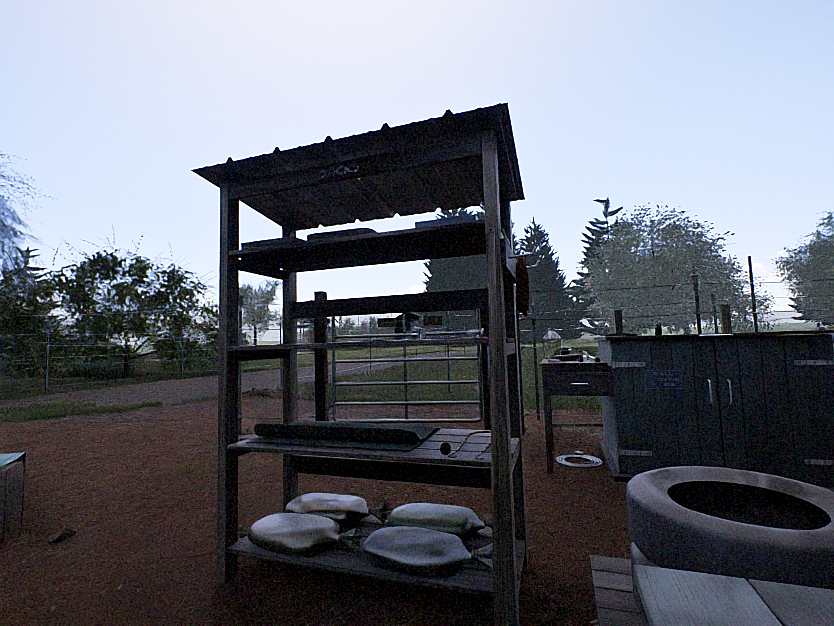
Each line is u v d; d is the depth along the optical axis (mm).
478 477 1822
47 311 12101
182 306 15807
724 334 2534
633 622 1207
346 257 1880
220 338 1747
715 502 1449
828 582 895
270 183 1720
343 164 1611
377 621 1407
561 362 2978
